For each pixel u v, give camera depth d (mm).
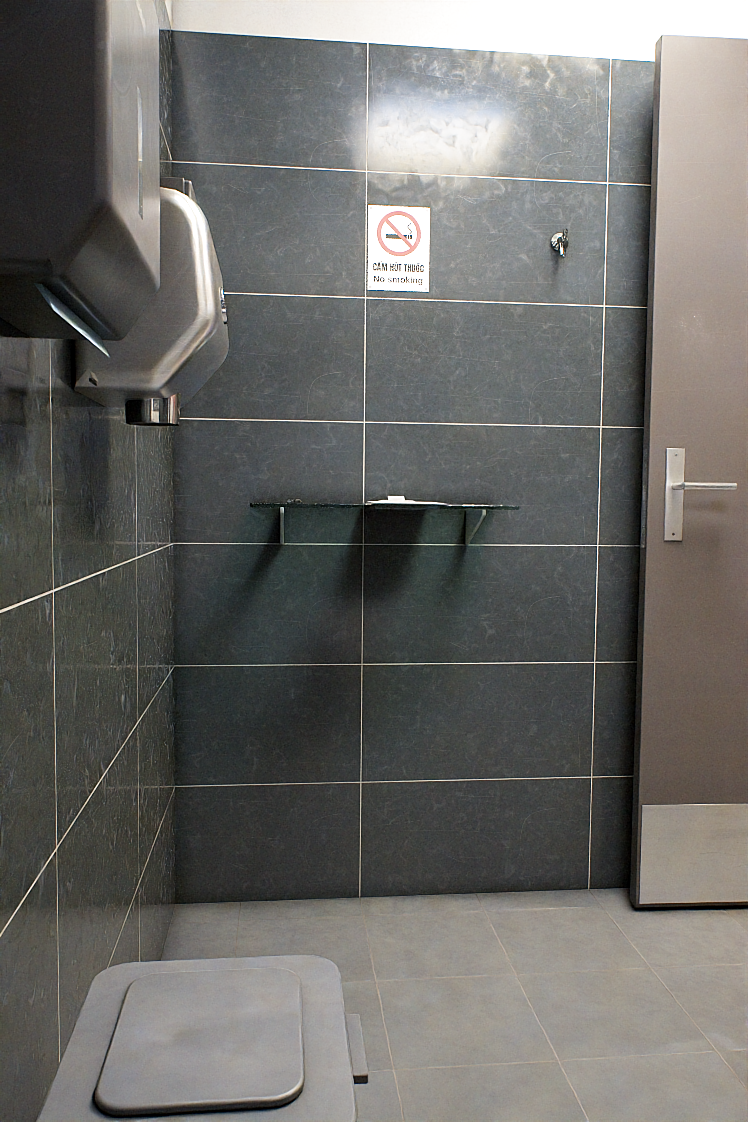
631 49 2228
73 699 1132
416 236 2202
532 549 2286
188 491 2186
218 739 2234
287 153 2158
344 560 2237
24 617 914
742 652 2210
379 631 2259
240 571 2212
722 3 2244
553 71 2211
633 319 2274
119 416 1447
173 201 1099
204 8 2116
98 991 948
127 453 1524
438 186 2201
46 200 665
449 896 2314
